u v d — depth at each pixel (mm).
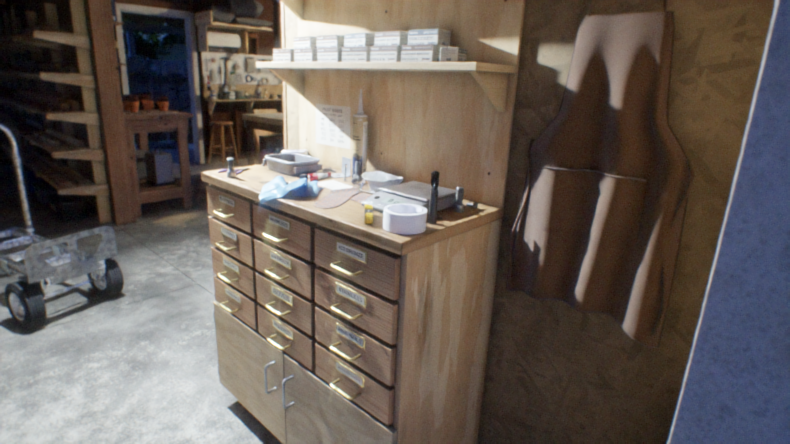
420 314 1099
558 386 1266
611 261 1034
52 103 3907
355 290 1130
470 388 1383
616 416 1165
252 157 5530
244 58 6872
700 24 904
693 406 514
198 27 6239
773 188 432
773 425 464
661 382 1075
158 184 4422
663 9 900
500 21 1182
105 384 1947
